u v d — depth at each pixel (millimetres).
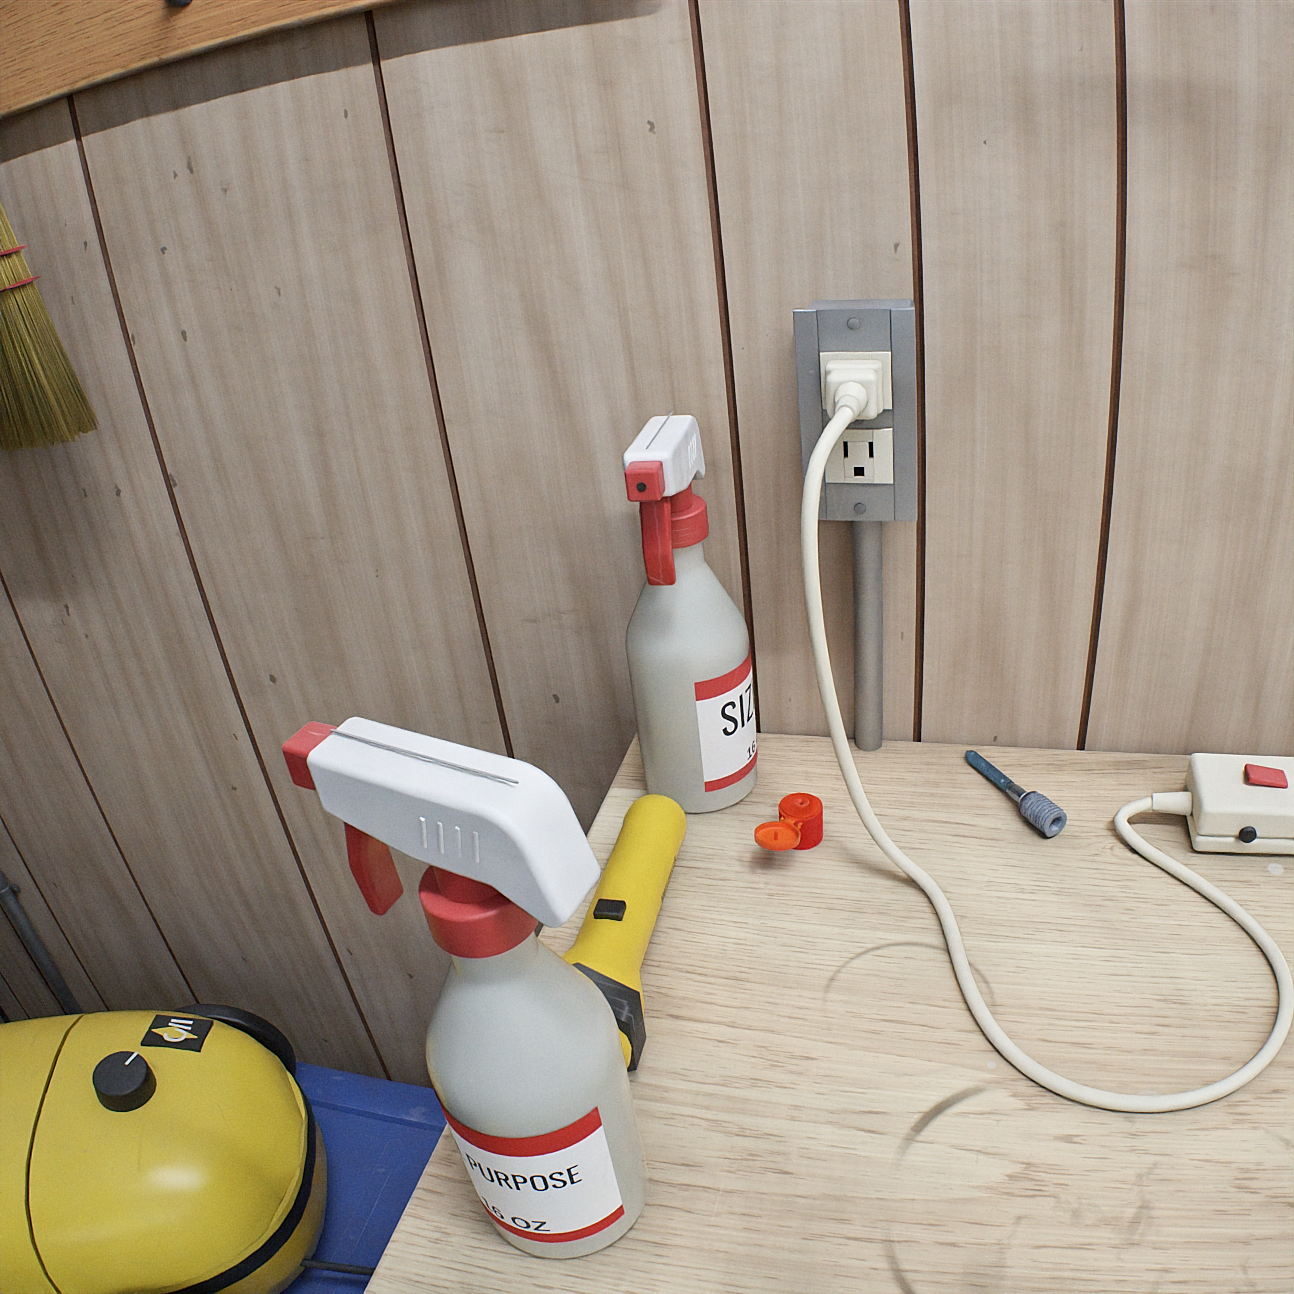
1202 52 413
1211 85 419
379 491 665
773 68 475
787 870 559
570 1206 353
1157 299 480
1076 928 493
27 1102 693
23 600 820
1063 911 504
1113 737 612
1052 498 549
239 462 683
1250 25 398
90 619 806
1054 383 517
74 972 1137
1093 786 584
